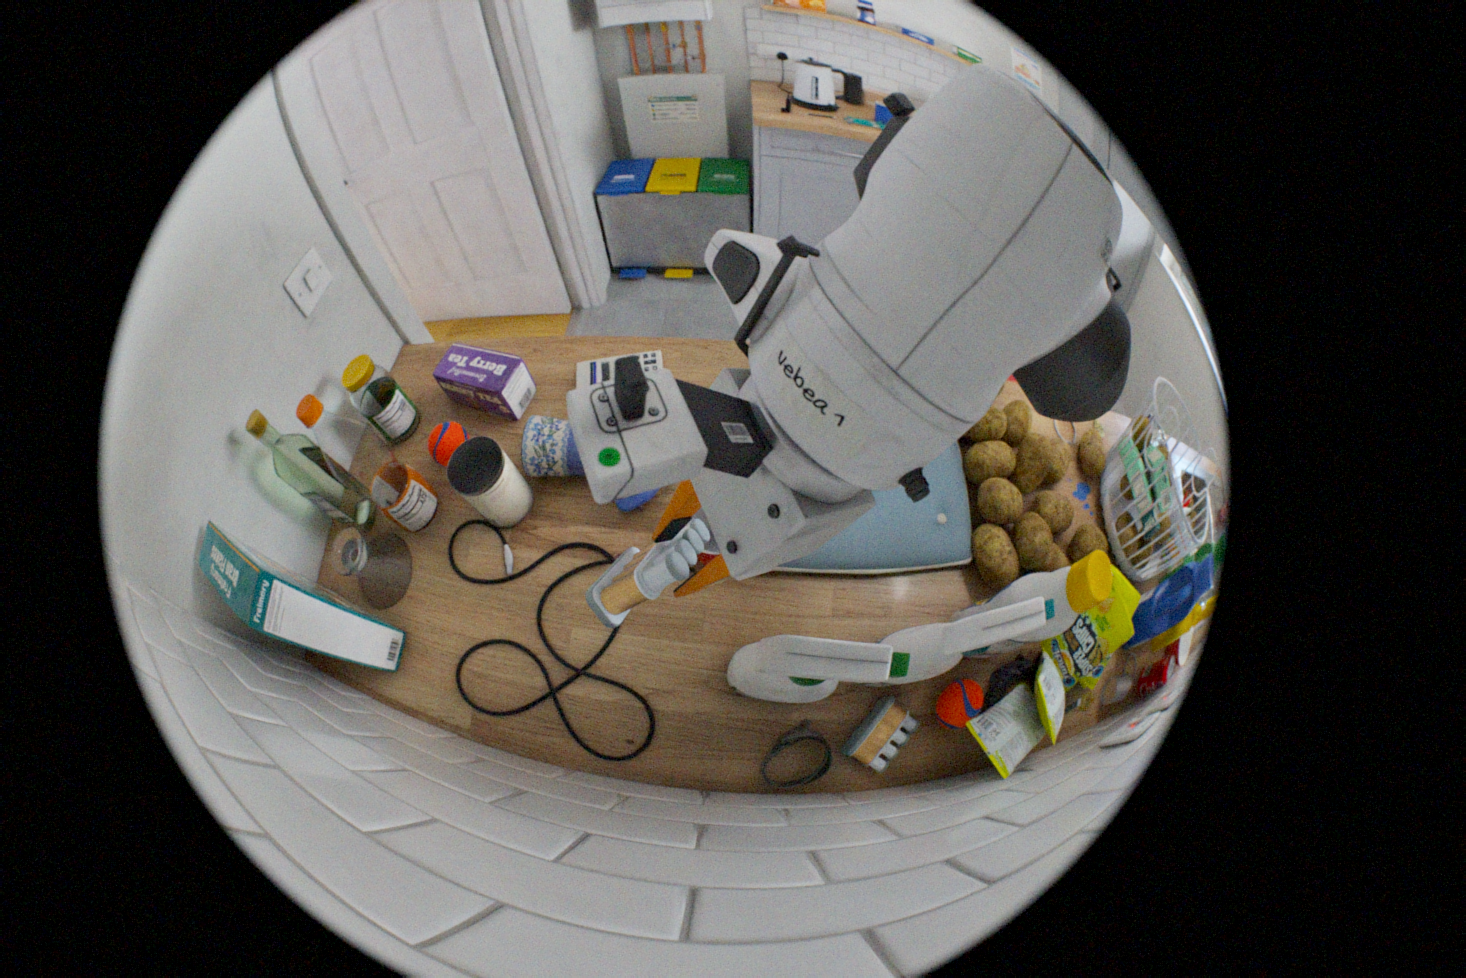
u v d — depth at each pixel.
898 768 0.424
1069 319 0.092
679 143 1.729
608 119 1.699
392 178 1.298
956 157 0.081
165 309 0.201
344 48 0.534
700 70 1.395
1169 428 0.940
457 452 0.548
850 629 0.513
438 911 0.082
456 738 0.468
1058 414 0.167
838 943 0.081
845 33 1.012
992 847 0.131
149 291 0.143
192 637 0.216
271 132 0.252
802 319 0.146
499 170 1.323
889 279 0.118
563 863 0.183
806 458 0.176
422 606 0.574
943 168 0.086
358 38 0.519
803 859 0.207
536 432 0.581
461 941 0.064
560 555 0.590
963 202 0.086
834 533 0.224
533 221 1.552
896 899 0.113
